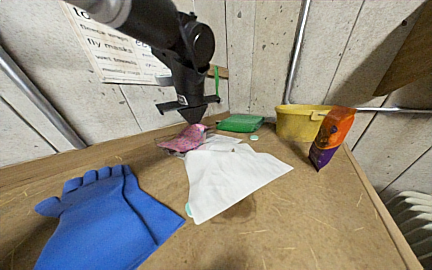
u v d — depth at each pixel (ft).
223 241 0.498
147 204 0.652
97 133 1.175
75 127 1.050
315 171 0.903
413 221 1.405
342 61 1.606
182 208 0.651
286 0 1.625
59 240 0.480
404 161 1.730
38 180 0.929
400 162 1.758
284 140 1.496
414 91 1.406
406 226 1.468
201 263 0.436
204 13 1.767
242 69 2.385
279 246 0.474
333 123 0.729
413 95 1.423
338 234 0.506
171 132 1.772
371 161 1.940
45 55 0.848
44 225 0.591
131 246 0.453
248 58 2.230
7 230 0.575
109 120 1.222
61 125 0.928
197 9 1.664
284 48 1.874
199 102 0.814
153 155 1.250
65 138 1.021
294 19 1.667
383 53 1.401
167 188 0.796
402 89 1.446
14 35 0.748
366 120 1.747
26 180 0.881
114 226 0.529
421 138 1.544
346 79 1.664
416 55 1.050
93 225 0.536
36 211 0.618
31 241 0.526
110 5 0.271
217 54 2.201
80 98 1.030
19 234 0.556
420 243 1.262
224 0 2.000
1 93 0.762
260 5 1.795
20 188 0.851
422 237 1.328
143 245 0.456
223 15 2.069
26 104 0.840
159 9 0.329
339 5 1.413
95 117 1.135
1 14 0.704
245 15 1.951
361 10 1.349
